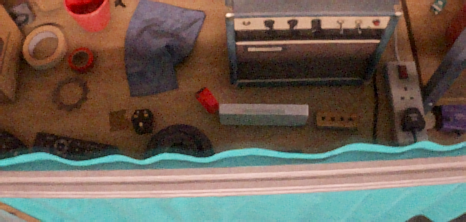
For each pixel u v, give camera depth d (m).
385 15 0.817
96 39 1.156
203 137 1.042
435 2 1.177
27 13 1.144
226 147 1.045
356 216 1.062
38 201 0.845
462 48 0.877
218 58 1.126
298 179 0.587
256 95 1.088
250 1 0.826
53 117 1.082
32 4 1.205
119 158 0.612
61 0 1.161
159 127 1.066
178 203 0.838
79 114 1.083
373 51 0.956
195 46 1.140
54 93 1.105
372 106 1.071
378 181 0.581
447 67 0.956
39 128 1.072
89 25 1.116
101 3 1.172
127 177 0.592
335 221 1.053
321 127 1.043
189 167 0.649
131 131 1.064
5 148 1.030
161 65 1.108
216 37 1.147
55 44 1.155
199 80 1.106
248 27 0.875
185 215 0.940
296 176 0.594
